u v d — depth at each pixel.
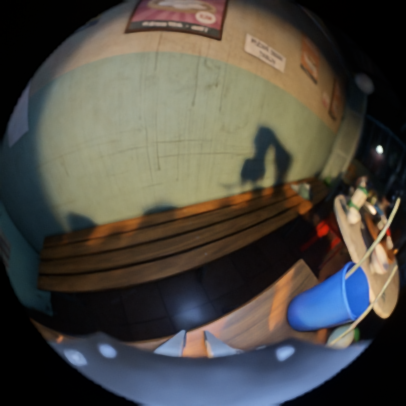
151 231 0.584
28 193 0.184
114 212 0.556
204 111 0.460
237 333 0.122
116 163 0.429
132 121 0.365
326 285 0.101
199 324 0.575
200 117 0.472
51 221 0.345
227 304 0.700
